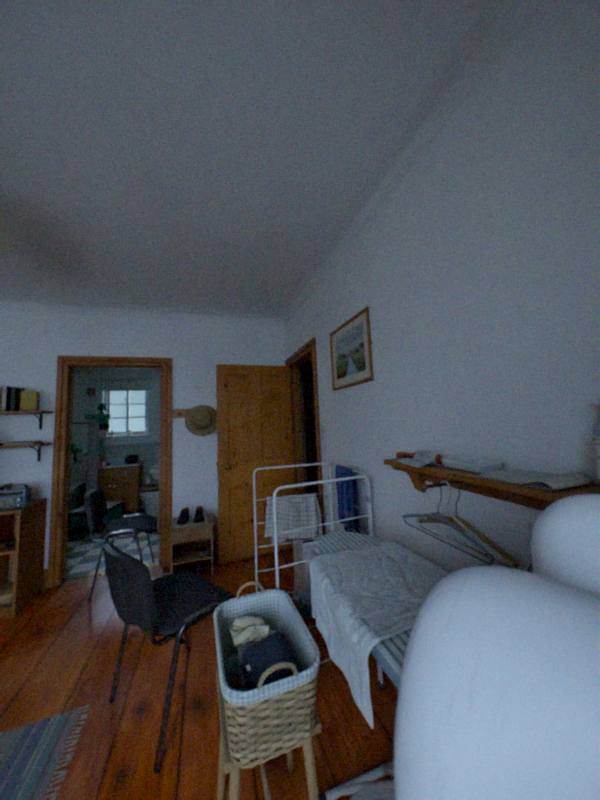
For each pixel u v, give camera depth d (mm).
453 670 103
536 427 870
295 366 3425
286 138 1317
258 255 2230
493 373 999
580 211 764
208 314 3318
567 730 84
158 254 2158
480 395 1048
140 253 2135
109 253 2118
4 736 1354
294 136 1309
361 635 702
